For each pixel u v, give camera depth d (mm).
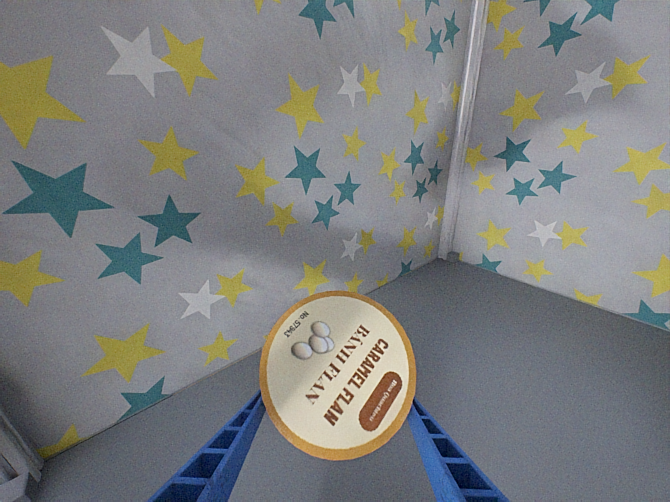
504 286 723
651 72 483
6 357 304
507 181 706
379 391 112
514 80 639
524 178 675
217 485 74
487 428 379
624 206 552
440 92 661
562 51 564
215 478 73
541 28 579
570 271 651
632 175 533
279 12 381
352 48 472
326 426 105
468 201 799
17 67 252
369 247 658
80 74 279
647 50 480
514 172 688
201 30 331
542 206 661
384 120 569
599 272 610
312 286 574
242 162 408
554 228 653
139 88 310
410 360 119
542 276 700
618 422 382
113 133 307
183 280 402
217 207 403
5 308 292
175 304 405
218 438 91
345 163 535
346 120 507
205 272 420
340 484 323
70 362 343
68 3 261
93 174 306
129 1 286
